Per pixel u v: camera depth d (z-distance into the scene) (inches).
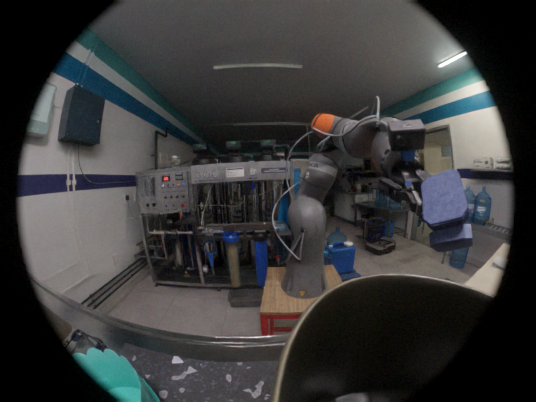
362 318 5.52
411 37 35.92
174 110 116.16
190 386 7.75
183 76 78.01
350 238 127.86
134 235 70.95
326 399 4.99
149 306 52.60
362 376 5.12
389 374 4.38
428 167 209.63
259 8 37.90
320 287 27.97
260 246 58.49
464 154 54.88
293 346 3.25
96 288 39.43
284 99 122.49
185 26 41.53
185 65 68.22
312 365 4.51
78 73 26.19
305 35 52.76
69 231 32.33
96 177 46.79
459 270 49.59
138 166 76.63
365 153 20.64
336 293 5.31
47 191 23.94
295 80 93.70
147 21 32.08
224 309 57.23
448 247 5.60
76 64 23.42
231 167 64.61
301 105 133.73
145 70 62.24
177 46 52.32
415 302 4.61
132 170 71.43
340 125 22.39
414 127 8.05
